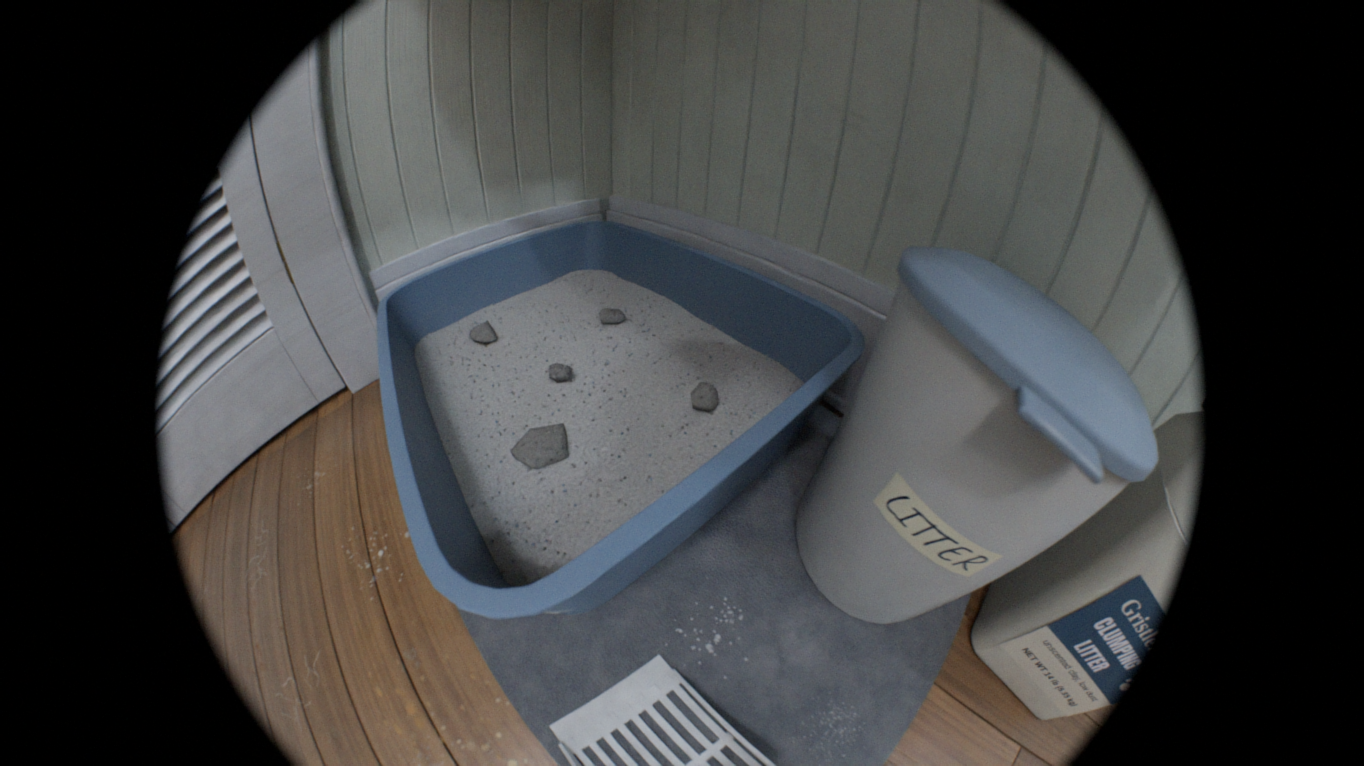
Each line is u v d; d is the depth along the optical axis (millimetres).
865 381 194
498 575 199
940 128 180
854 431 197
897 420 150
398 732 131
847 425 213
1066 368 71
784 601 250
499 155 386
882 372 166
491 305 481
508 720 168
